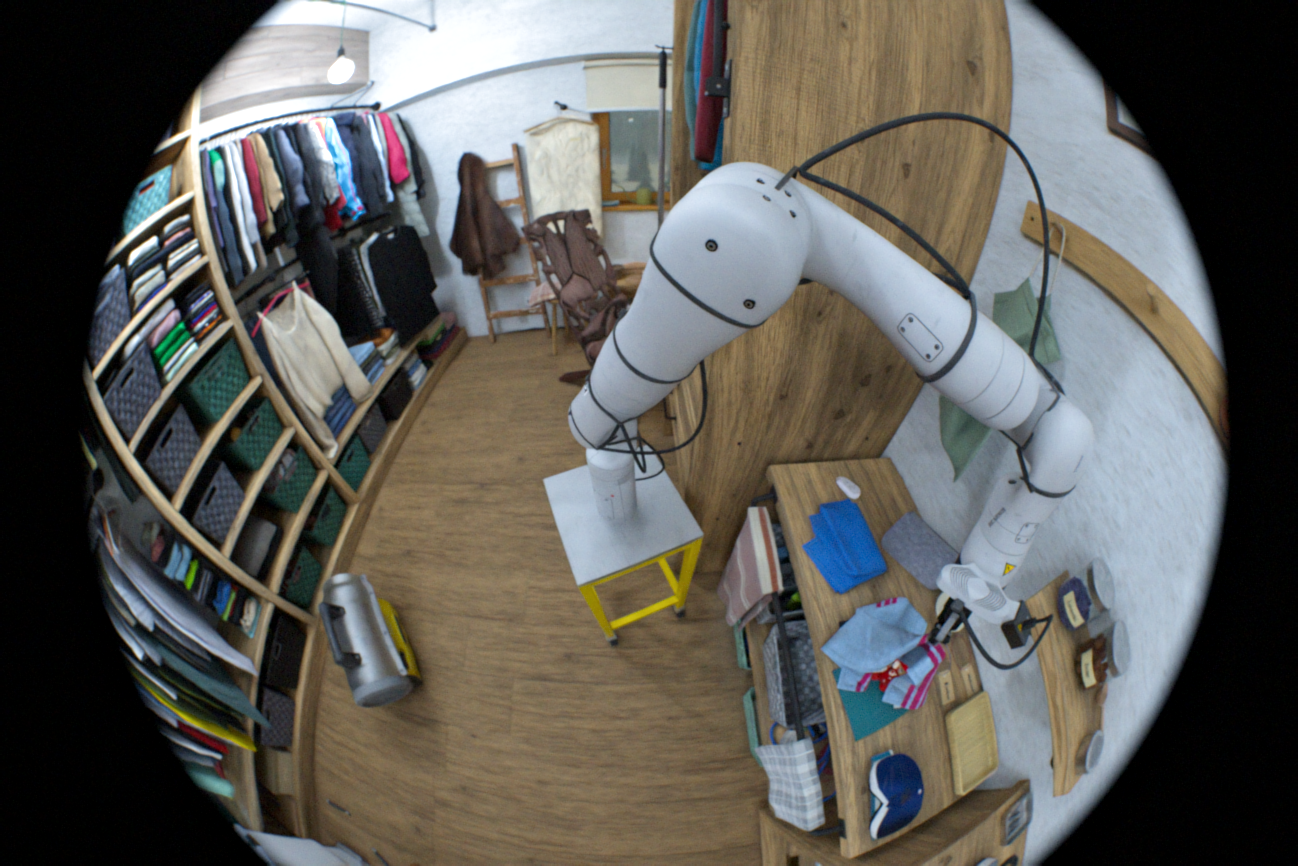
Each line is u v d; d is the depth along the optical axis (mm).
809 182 380
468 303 2489
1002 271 378
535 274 2254
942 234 406
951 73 179
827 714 422
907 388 673
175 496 313
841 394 681
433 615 1140
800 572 603
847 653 444
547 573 1324
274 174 479
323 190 842
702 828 632
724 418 717
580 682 1023
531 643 1114
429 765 696
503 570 1319
